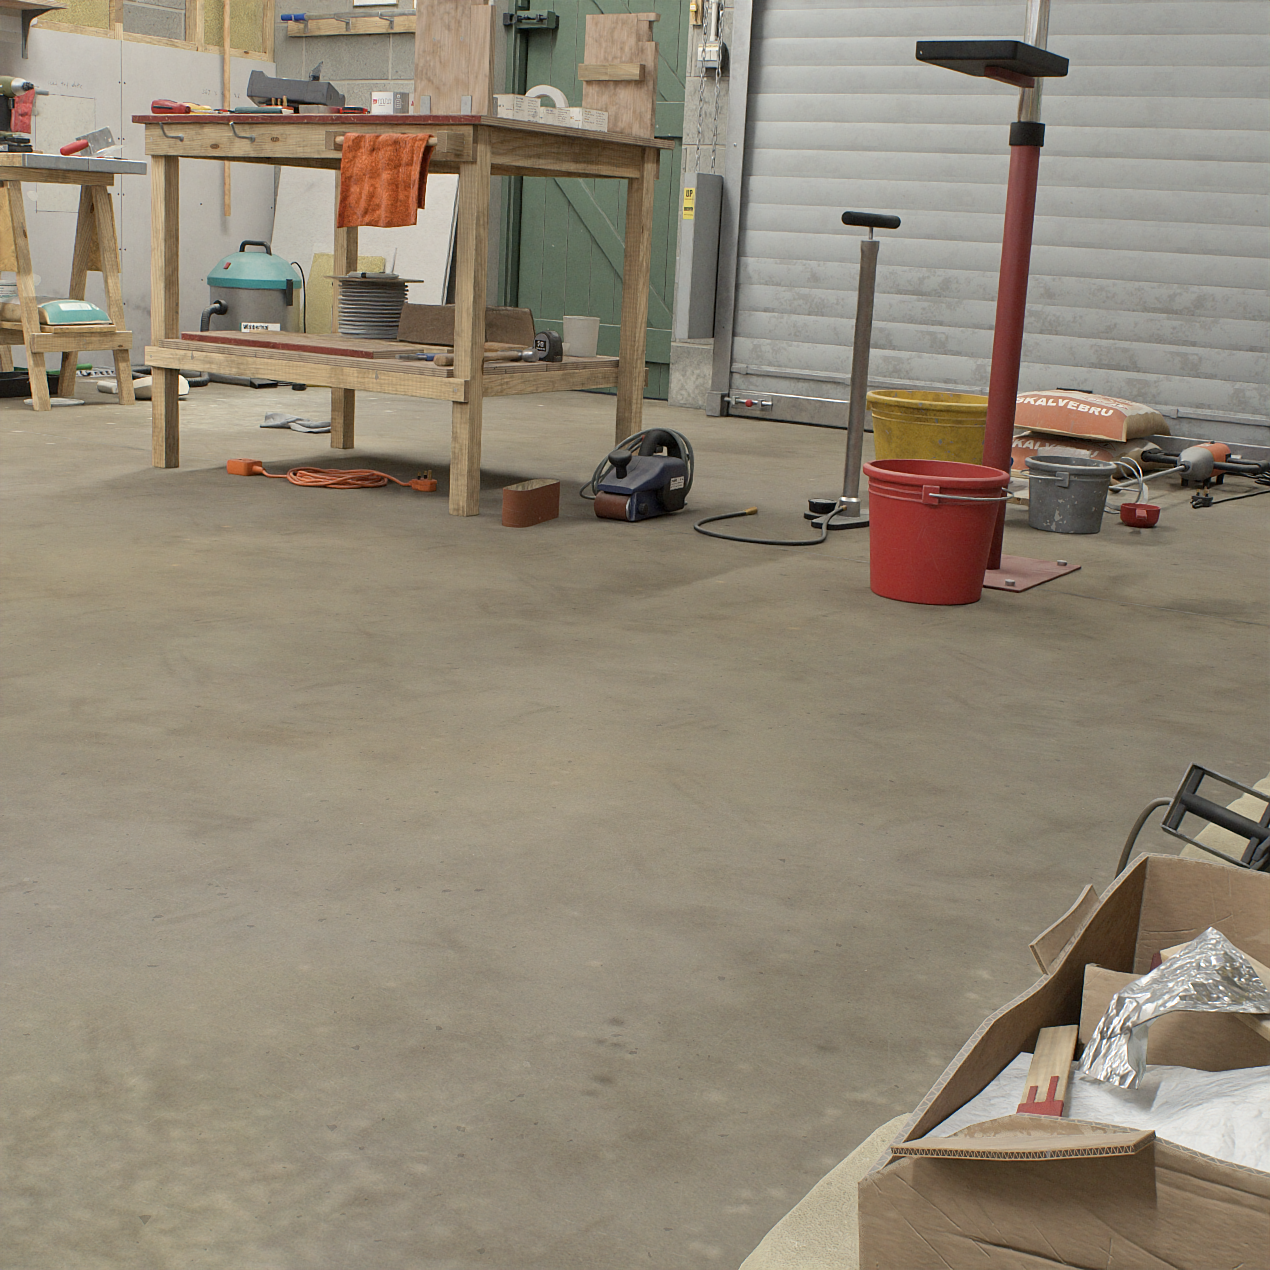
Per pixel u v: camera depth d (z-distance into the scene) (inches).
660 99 242.31
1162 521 158.67
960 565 114.48
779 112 222.83
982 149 208.99
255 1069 47.39
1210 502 169.99
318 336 158.76
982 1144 29.27
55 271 242.31
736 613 109.32
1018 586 122.01
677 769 76.49
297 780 72.23
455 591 111.51
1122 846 69.32
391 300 167.06
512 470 169.31
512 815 69.33
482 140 134.31
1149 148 198.10
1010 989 55.19
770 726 84.09
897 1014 52.98
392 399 232.58
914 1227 31.44
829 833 69.15
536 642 98.80
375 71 260.36
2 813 66.32
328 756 75.70
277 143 144.16
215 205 265.24
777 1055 49.89
